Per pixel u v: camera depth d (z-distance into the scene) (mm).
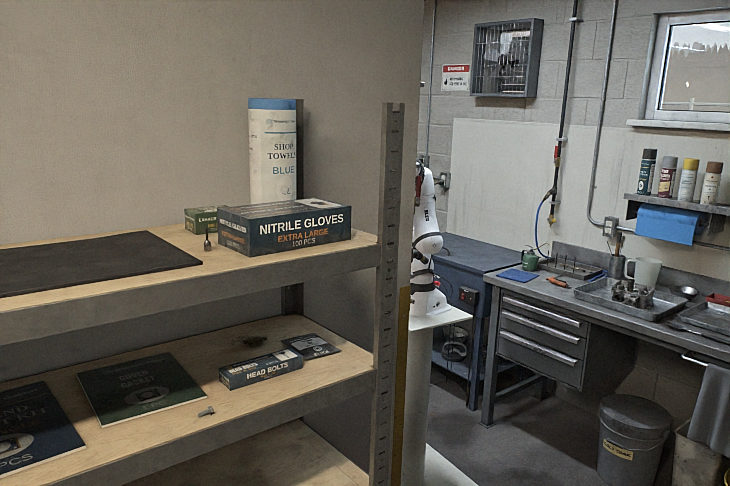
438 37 3968
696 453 2627
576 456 3017
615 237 3166
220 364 1238
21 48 1061
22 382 1140
